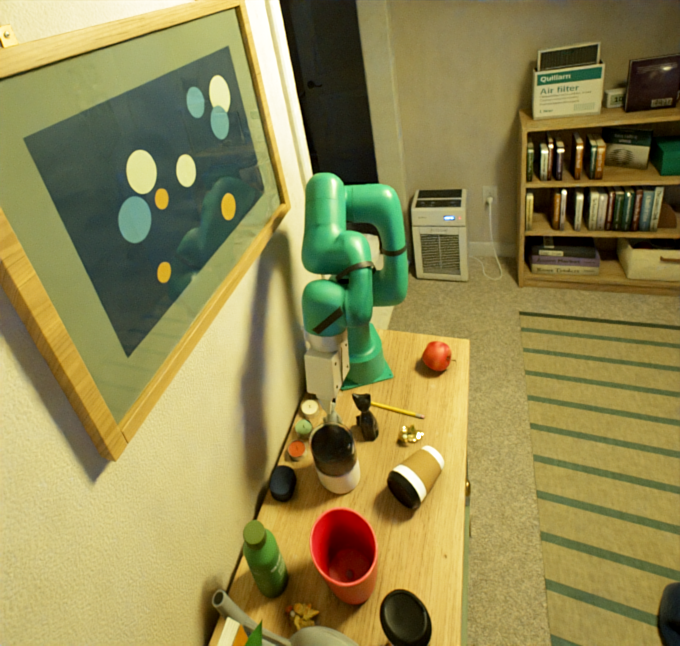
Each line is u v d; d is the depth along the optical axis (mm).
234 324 816
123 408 546
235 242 795
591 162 1918
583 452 1532
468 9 2052
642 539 1291
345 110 3588
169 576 642
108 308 526
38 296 432
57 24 485
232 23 796
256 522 706
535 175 2096
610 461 1488
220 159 753
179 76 655
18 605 437
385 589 703
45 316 438
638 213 1924
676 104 1780
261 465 905
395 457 883
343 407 1012
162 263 615
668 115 1714
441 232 2311
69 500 491
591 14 1876
